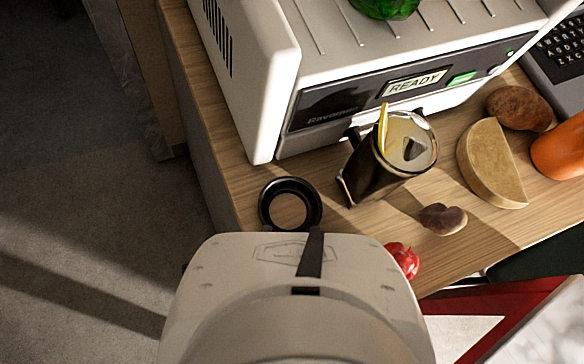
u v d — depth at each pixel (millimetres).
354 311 92
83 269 1051
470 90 487
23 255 1037
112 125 1222
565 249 792
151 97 878
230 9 313
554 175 519
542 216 508
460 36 350
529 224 499
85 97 1241
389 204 473
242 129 425
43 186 1114
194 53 504
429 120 533
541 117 516
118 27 655
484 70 434
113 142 1201
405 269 403
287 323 80
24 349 961
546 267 768
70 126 1195
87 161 1164
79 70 1273
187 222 1150
